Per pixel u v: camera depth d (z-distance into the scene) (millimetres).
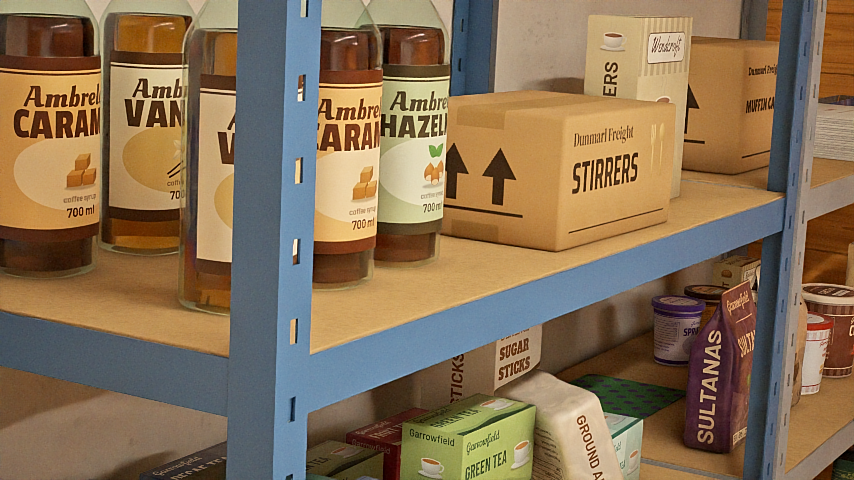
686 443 2061
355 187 1177
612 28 1636
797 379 2261
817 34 1844
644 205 1534
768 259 1880
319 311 1119
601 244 1447
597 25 1644
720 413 2030
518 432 1581
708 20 2810
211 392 996
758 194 1831
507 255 1370
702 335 2032
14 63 1149
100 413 1525
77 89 1166
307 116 960
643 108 1506
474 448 1511
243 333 975
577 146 1394
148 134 1266
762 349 1898
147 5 1508
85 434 1510
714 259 3001
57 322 1059
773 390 1874
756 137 2041
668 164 1569
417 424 1520
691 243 1577
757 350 1902
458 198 1436
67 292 1142
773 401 1880
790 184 1828
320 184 1166
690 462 2004
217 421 1691
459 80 2041
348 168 1169
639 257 1462
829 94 2937
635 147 1497
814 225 2984
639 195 1520
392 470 1743
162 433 1612
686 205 1717
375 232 1213
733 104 1977
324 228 1172
